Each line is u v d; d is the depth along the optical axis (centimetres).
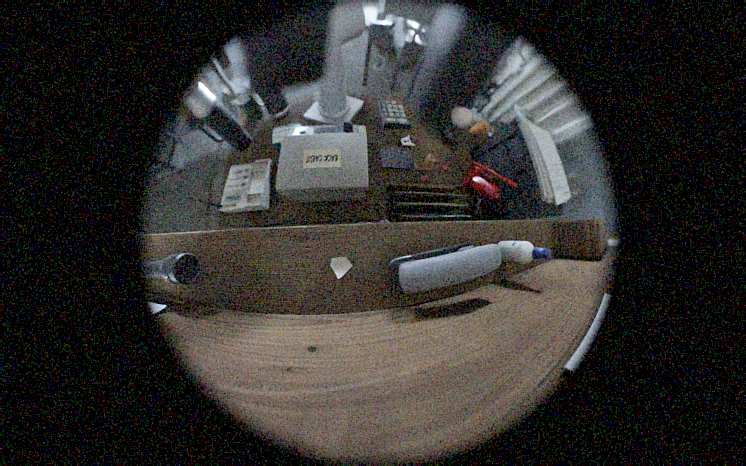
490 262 14.2
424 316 14.9
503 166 39.7
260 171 36.8
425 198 43.1
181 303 11.2
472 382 5.7
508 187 39.1
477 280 20.5
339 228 17.3
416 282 13.9
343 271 16.8
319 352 9.5
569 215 62.6
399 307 17.9
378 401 5.4
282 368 7.2
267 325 12.3
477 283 20.5
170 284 11.3
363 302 17.2
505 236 22.4
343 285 16.9
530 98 89.1
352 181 30.8
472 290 20.1
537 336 7.2
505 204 41.1
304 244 16.4
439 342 10.2
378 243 18.0
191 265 11.5
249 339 9.4
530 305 11.8
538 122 90.3
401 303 18.0
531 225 24.6
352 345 10.7
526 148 30.4
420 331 12.2
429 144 51.5
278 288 15.4
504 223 22.5
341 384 6.6
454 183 52.2
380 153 47.5
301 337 11.3
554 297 11.3
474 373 6.3
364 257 17.6
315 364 8.1
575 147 49.8
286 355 8.6
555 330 6.8
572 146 51.7
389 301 17.8
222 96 76.0
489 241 21.5
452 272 13.7
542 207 29.7
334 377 7.1
